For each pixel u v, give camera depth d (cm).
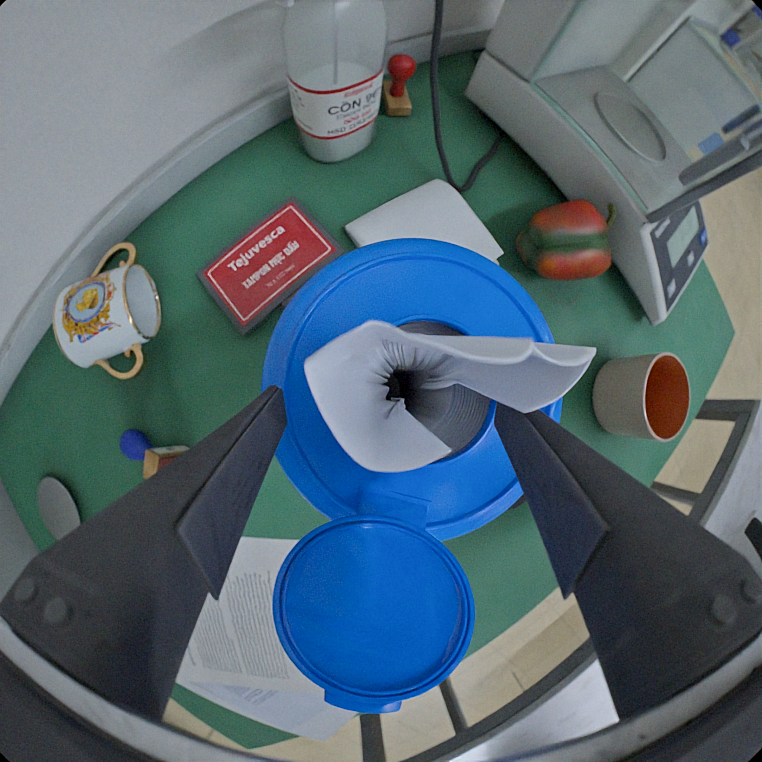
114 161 20.6
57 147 14.1
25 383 25.6
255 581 27.4
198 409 27.7
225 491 5.8
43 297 22.5
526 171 31.0
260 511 27.8
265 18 16.8
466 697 106.4
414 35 27.8
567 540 5.0
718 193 130.7
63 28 5.7
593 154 22.3
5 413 25.0
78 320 19.8
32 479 25.3
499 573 29.4
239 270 26.9
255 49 19.8
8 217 14.3
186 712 94.5
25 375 25.6
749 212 136.1
